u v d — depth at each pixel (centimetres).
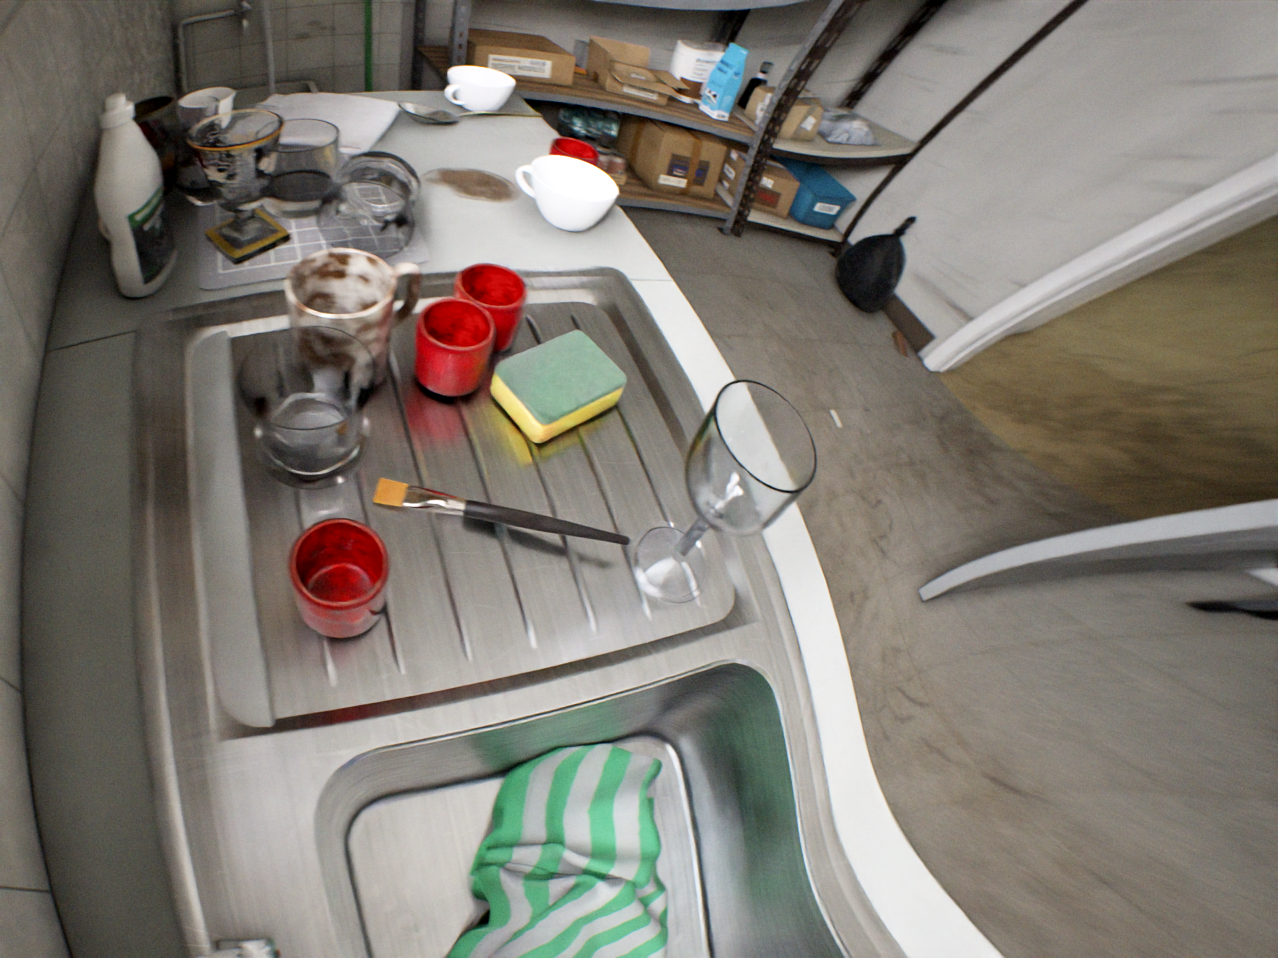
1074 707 121.6
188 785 38.8
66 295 60.4
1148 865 106.9
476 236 64.5
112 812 37.7
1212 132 142.4
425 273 60.8
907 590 137.8
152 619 44.0
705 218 214.9
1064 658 127.8
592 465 51.2
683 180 192.0
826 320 192.4
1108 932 101.0
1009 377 185.5
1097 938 100.4
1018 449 166.1
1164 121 146.1
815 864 34.0
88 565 46.2
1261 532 98.0
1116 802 111.9
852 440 163.6
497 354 56.5
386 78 185.1
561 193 59.8
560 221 64.0
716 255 202.0
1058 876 104.3
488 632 44.8
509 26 165.2
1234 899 106.0
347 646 44.2
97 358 55.9
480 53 145.3
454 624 45.1
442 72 155.5
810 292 200.0
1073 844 107.3
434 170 70.9
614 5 155.4
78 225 66.7
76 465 50.4
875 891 33.1
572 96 156.2
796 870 35.2
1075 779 113.5
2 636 40.1
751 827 42.6
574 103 158.8
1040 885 103.2
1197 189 142.8
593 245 64.9
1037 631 131.4
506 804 52.5
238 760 39.7
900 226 171.7
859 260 185.1
